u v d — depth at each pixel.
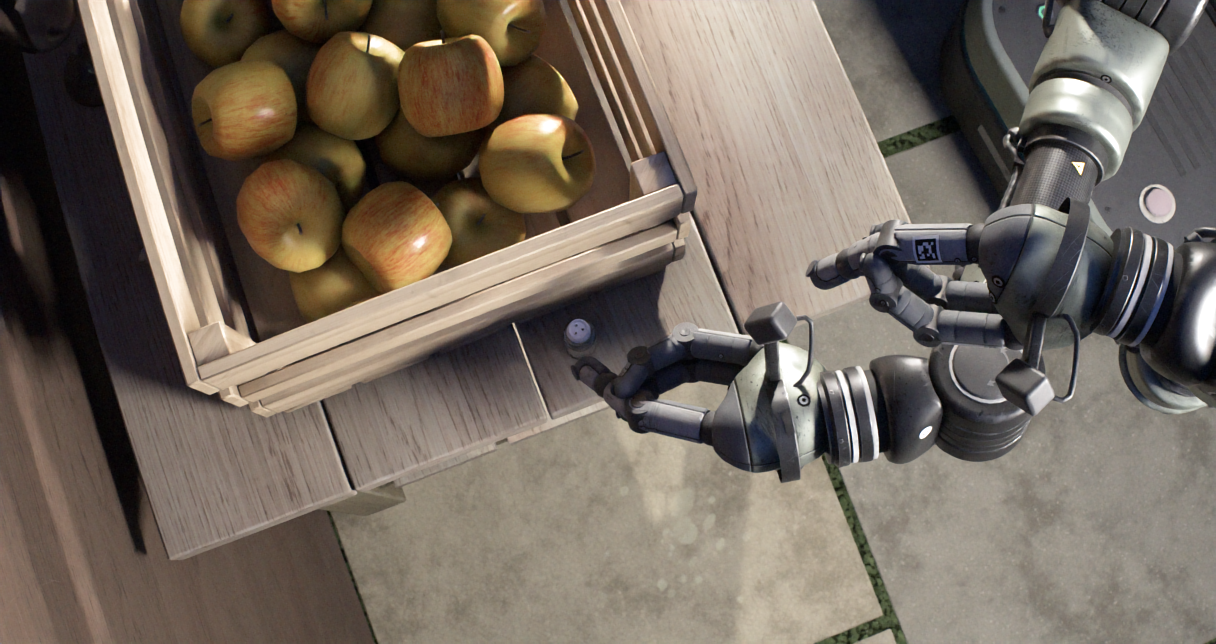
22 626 0.724
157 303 0.986
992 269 0.704
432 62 0.862
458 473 1.765
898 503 1.757
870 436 0.819
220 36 0.945
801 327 1.794
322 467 0.967
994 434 0.815
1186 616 1.731
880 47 1.854
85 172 1.002
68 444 0.924
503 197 0.898
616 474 1.764
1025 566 1.744
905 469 1.764
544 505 1.758
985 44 1.594
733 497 1.759
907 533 1.751
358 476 0.966
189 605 1.055
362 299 0.923
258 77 0.884
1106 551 1.746
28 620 0.734
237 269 0.981
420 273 0.882
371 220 0.861
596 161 0.992
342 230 0.881
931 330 0.761
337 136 0.913
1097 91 0.885
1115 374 1.783
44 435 0.872
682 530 1.753
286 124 0.902
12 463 0.809
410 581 1.743
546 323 0.983
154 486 0.965
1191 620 1.730
